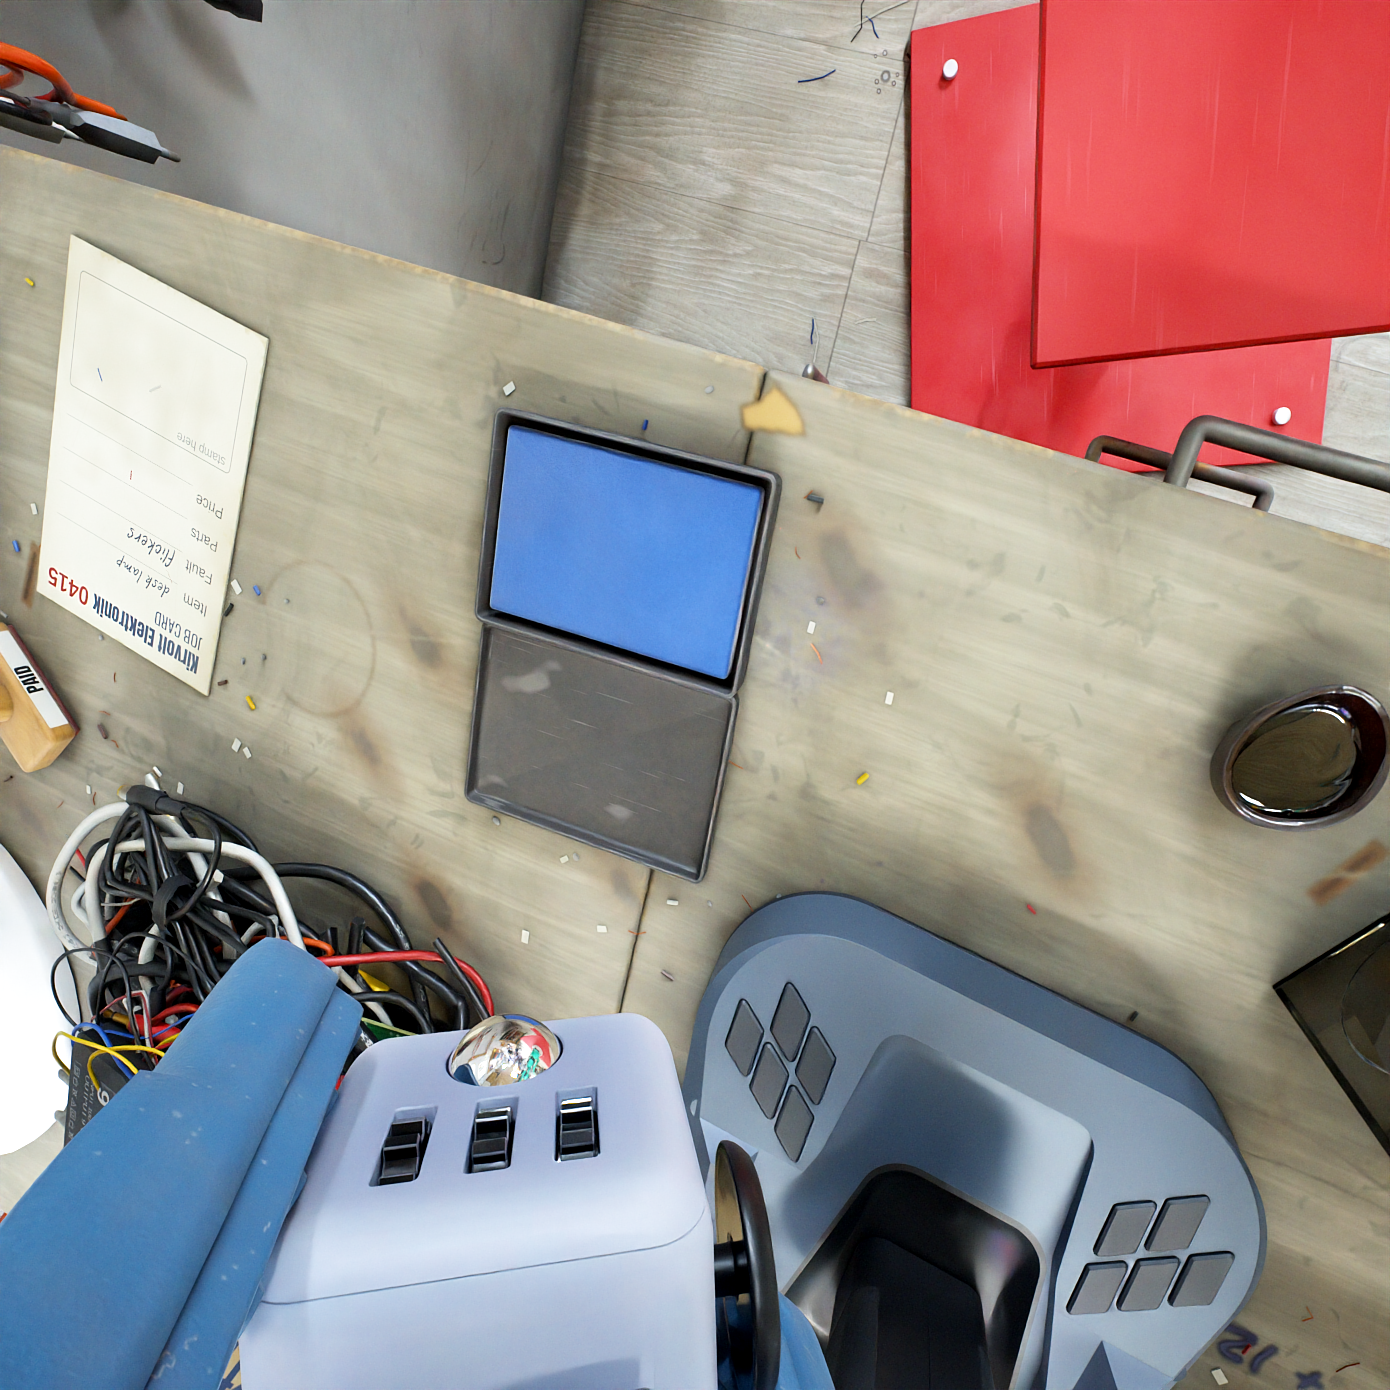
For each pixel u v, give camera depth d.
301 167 0.762
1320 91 0.299
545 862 0.351
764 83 1.111
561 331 0.300
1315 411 1.011
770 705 0.309
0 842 0.443
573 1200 0.056
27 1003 0.438
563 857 0.347
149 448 0.358
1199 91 0.309
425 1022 0.348
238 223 0.325
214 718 0.383
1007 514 0.272
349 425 0.331
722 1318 0.082
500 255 1.120
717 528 0.285
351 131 0.808
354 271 0.317
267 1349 0.051
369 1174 0.058
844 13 1.069
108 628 0.386
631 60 1.151
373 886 0.379
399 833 0.369
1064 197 0.328
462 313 0.308
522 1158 0.059
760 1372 0.064
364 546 0.342
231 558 0.360
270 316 0.330
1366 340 0.994
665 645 0.300
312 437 0.337
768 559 0.297
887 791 0.303
